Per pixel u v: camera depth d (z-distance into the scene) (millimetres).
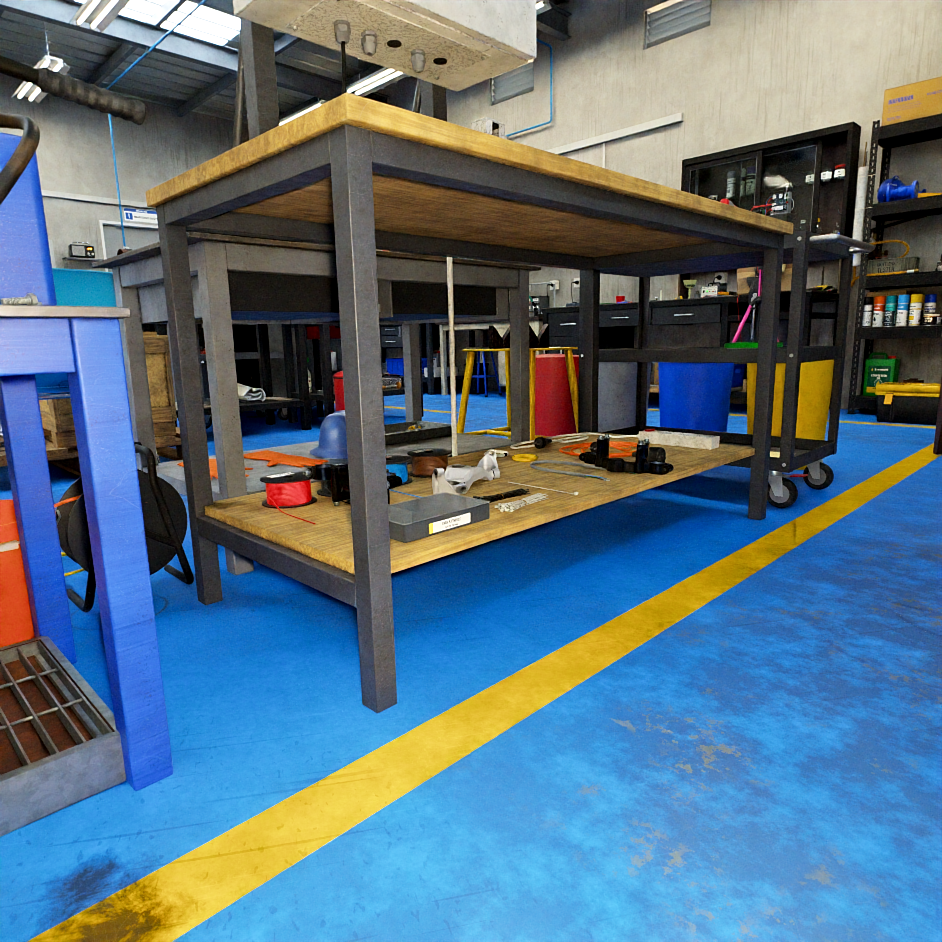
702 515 2060
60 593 1145
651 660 1142
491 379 7371
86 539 1397
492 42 1182
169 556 1525
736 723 951
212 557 1426
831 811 771
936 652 1148
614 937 615
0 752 911
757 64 4943
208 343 1520
